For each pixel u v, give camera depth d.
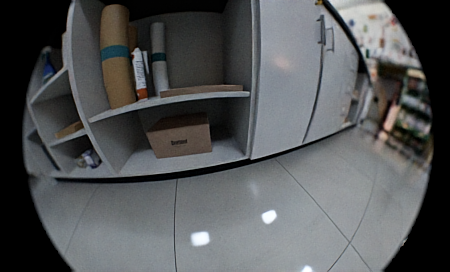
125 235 0.172
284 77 0.317
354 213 0.188
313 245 0.165
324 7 0.158
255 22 0.213
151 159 0.436
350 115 1.023
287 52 0.270
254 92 0.337
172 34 0.411
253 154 0.453
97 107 0.226
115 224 0.189
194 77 0.596
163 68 0.432
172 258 0.162
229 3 0.288
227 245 0.220
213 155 0.481
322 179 0.407
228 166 0.526
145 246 0.169
